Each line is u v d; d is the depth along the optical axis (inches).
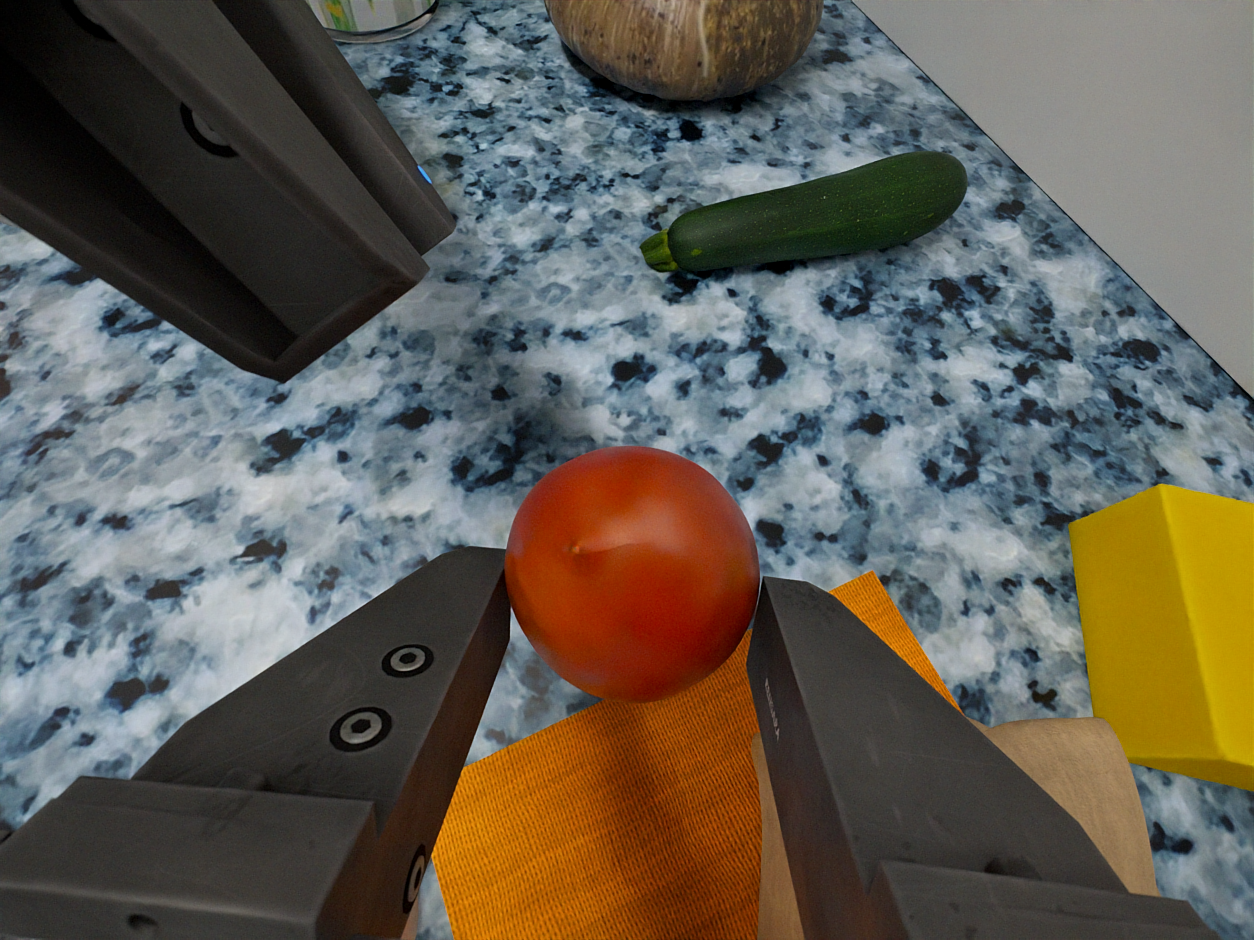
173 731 9.38
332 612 10.33
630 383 12.81
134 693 9.57
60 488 10.93
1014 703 10.49
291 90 4.12
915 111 17.70
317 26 4.65
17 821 8.74
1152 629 9.71
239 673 9.80
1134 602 10.15
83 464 11.16
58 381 11.86
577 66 17.47
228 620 10.15
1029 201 16.31
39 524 10.62
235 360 3.03
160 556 10.53
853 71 18.35
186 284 2.89
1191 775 10.00
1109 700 10.21
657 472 4.49
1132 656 9.96
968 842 3.05
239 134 2.39
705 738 9.78
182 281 2.87
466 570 5.01
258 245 3.23
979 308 14.47
